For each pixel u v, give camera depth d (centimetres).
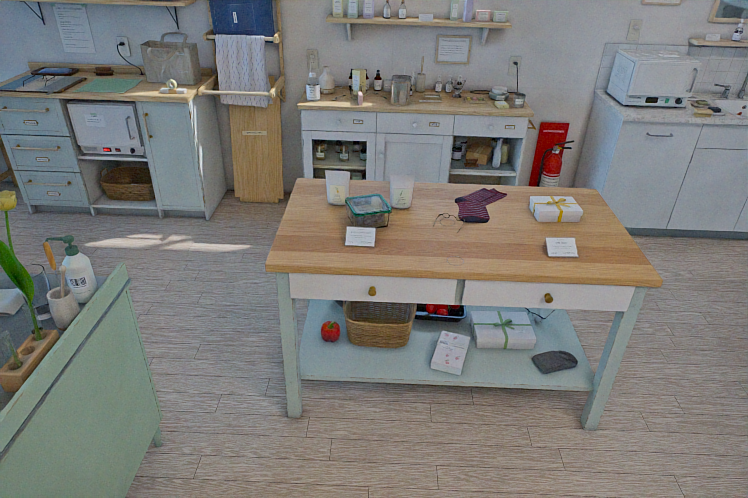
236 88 351.3
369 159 347.2
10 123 335.9
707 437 224.6
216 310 287.5
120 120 334.3
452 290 189.0
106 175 379.3
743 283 321.8
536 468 209.8
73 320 153.7
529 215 219.8
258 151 381.2
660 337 278.0
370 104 332.5
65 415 144.4
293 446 215.6
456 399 238.7
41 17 349.8
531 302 190.7
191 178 351.9
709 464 213.4
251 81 348.6
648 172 336.8
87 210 373.9
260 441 217.2
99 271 315.4
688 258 344.3
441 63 355.8
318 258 188.4
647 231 366.8
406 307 243.7
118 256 329.5
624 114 318.5
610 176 339.0
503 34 346.3
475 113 327.8
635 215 352.9
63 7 345.9
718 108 321.5
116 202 370.7
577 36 345.5
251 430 221.7
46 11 347.8
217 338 268.7
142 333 270.5
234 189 391.8
